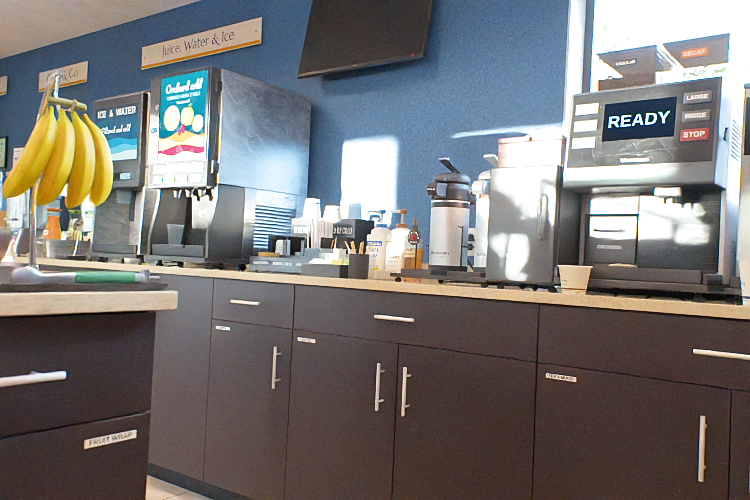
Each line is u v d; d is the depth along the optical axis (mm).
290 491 2411
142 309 1053
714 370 1604
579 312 1802
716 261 1852
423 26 2834
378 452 2184
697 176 1748
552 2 2600
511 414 1909
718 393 1598
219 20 3786
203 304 2739
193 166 2838
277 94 3075
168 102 2956
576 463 1793
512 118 2682
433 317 2076
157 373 2904
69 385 989
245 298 2590
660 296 1931
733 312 1562
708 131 1745
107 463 1042
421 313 2103
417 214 2938
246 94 2928
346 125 3200
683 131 1779
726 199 1849
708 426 1608
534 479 1862
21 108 5129
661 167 1802
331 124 3258
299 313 2417
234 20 3710
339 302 2306
